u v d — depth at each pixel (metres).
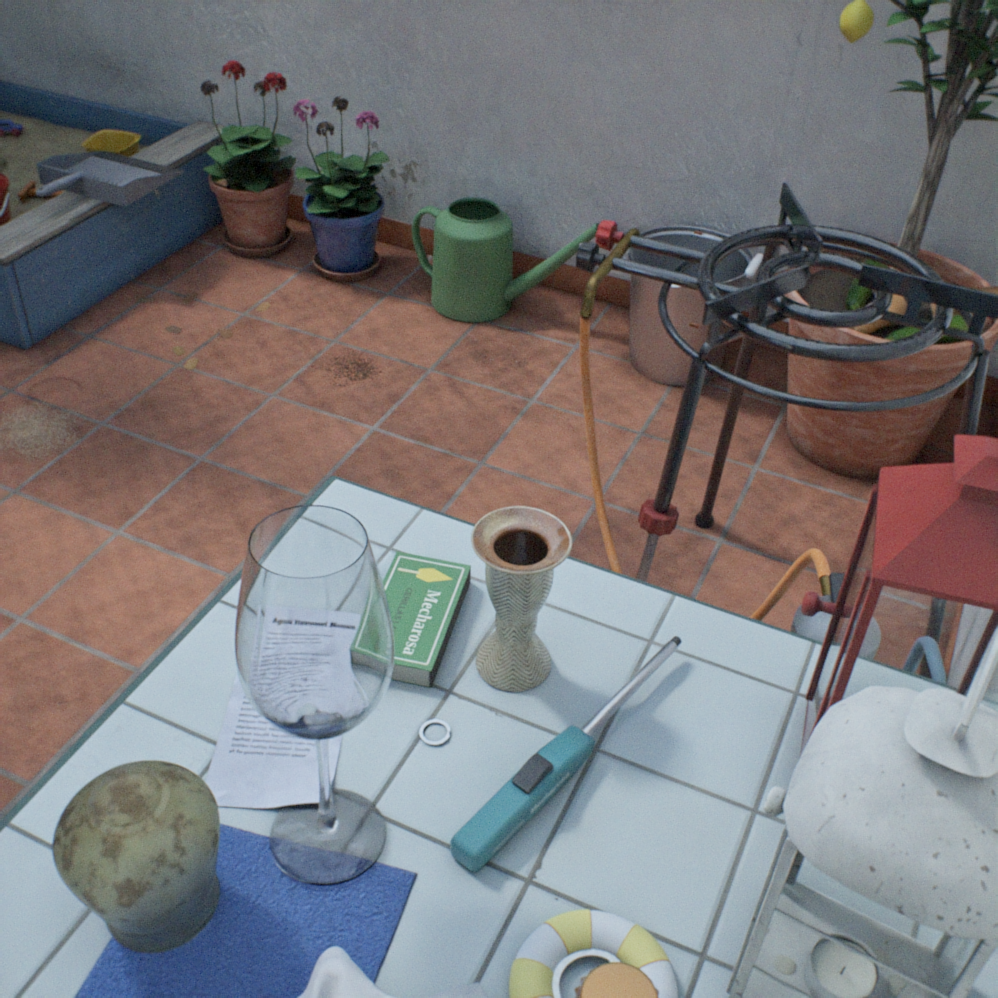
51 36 2.916
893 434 2.095
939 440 2.302
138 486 2.065
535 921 0.639
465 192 2.660
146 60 2.831
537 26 2.351
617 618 0.828
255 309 2.567
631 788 0.713
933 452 2.269
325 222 2.562
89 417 2.221
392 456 2.172
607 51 2.319
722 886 0.662
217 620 0.807
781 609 1.901
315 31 2.580
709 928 0.640
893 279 1.368
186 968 0.604
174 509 2.021
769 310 2.503
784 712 0.767
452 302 2.543
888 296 1.388
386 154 2.587
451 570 0.833
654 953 0.610
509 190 2.607
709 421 2.313
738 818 0.699
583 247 1.480
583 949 0.619
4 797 1.538
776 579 1.957
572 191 2.540
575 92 2.401
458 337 2.515
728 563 1.983
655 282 2.254
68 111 2.998
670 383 2.402
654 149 2.400
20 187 2.737
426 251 2.802
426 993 0.603
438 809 0.694
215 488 2.072
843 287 2.150
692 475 2.172
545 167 2.534
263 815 0.684
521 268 2.713
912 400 1.297
